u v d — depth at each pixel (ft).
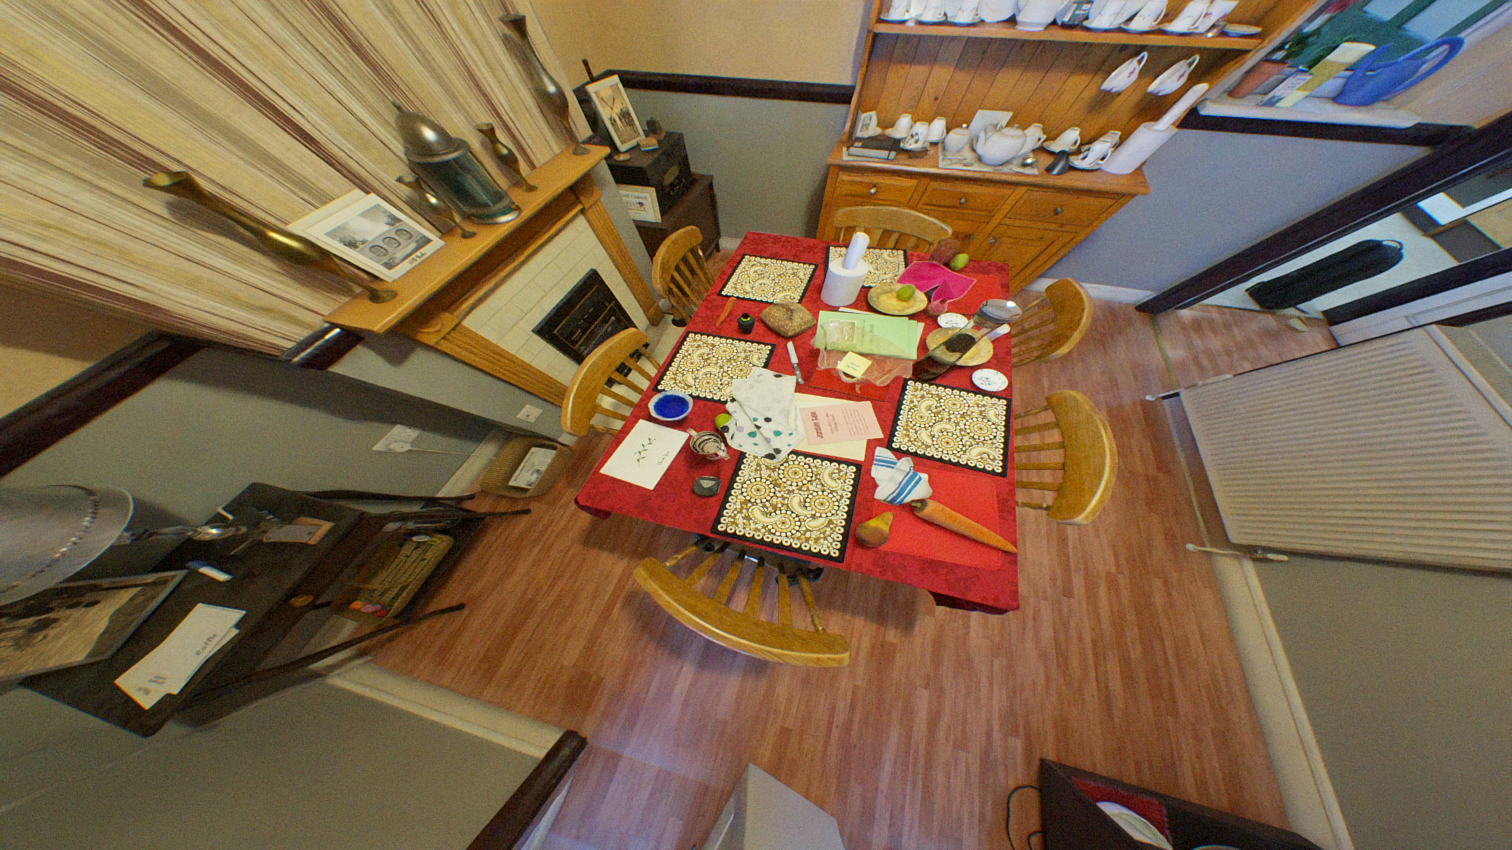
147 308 1.567
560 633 3.826
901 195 4.406
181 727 2.582
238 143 1.644
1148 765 3.223
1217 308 6.366
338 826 2.235
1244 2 2.964
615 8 3.990
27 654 1.874
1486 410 2.646
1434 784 2.528
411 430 3.763
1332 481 3.257
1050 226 4.377
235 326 1.818
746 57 4.162
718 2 3.748
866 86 4.118
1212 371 5.611
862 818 3.069
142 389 2.157
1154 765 3.223
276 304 1.926
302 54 1.729
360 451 3.392
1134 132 3.579
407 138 2.057
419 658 3.721
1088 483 2.092
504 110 2.696
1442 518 2.665
